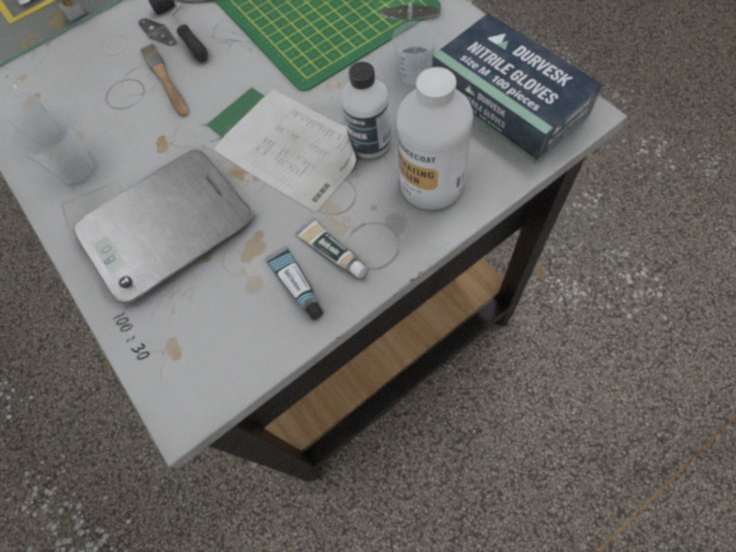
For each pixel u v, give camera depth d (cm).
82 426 153.8
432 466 141.0
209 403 65.6
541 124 71.3
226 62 90.5
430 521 135.5
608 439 140.2
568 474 137.4
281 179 79.0
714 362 146.3
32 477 148.9
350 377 134.8
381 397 133.5
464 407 146.8
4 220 187.8
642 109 184.6
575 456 139.1
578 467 137.9
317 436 129.3
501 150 77.9
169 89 87.8
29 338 167.3
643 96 187.0
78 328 167.3
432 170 65.7
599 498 134.5
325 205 76.5
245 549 136.5
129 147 84.3
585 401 144.8
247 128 83.2
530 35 204.0
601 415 142.9
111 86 90.4
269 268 72.9
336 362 96.6
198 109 86.5
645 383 145.5
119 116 87.3
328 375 99.1
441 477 139.7
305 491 141.1
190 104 87.1
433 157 63.3
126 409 154.8
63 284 174.6
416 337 137.8
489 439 142.7
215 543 137.7
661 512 132.1
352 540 135.2
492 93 74.3
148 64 91.0
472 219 73.4
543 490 136.3
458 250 73.3
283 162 80.3
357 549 134.2
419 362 136.5
